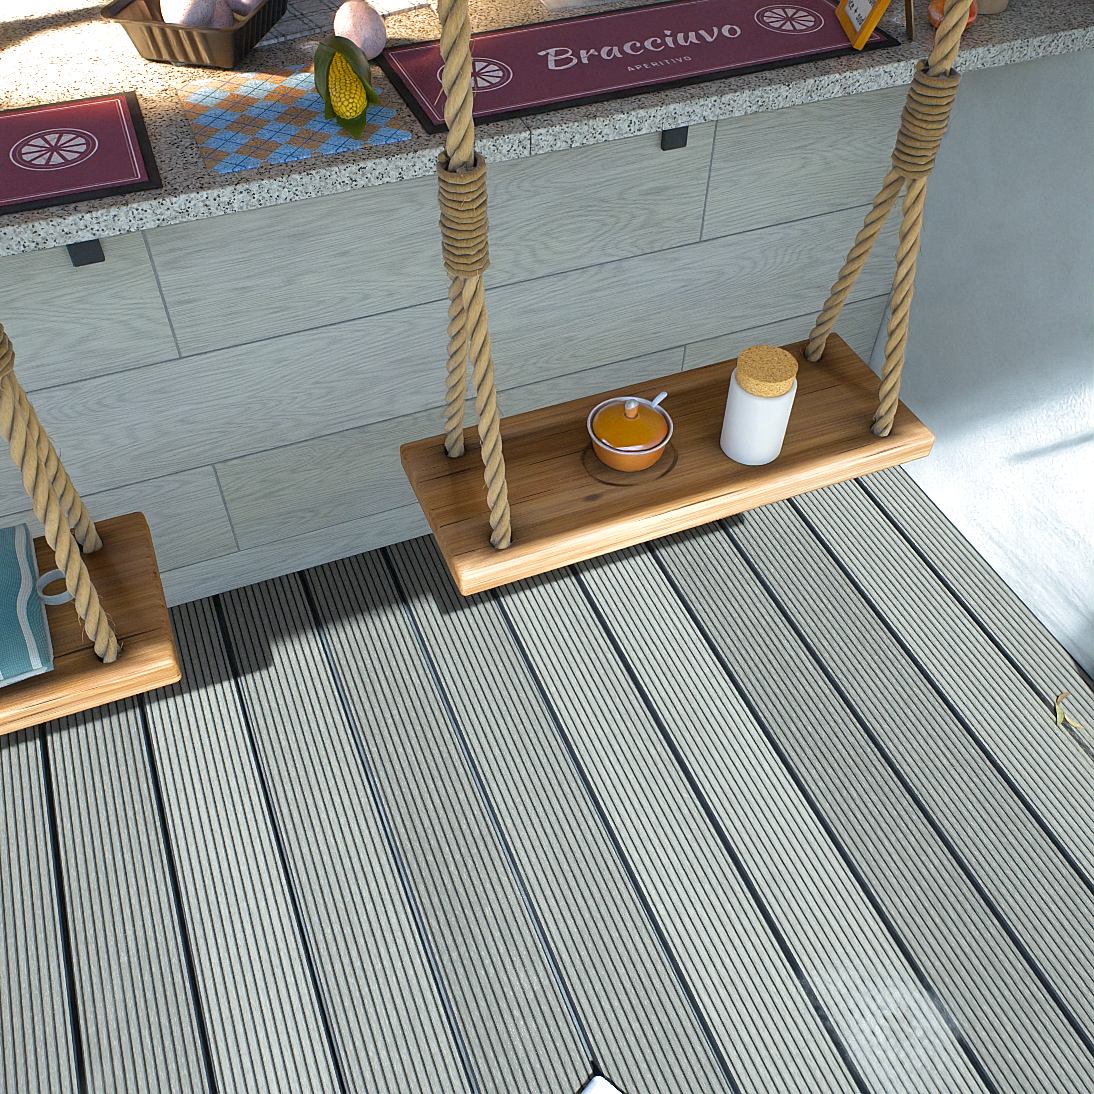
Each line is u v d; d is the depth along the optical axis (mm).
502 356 1777
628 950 1500
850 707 1785
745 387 1194
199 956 1486
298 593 1920
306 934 1533
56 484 1054
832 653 1848
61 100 1194
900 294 1190
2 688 1040
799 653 1848
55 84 1220
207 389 1599
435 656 1834
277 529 1858
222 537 1822
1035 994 1467
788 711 1768
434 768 1687
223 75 1241
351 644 1846
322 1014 1445
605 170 1597
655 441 1216
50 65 1252
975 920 1535
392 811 1636
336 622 1877
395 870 1573
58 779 1665
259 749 1706
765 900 1550
